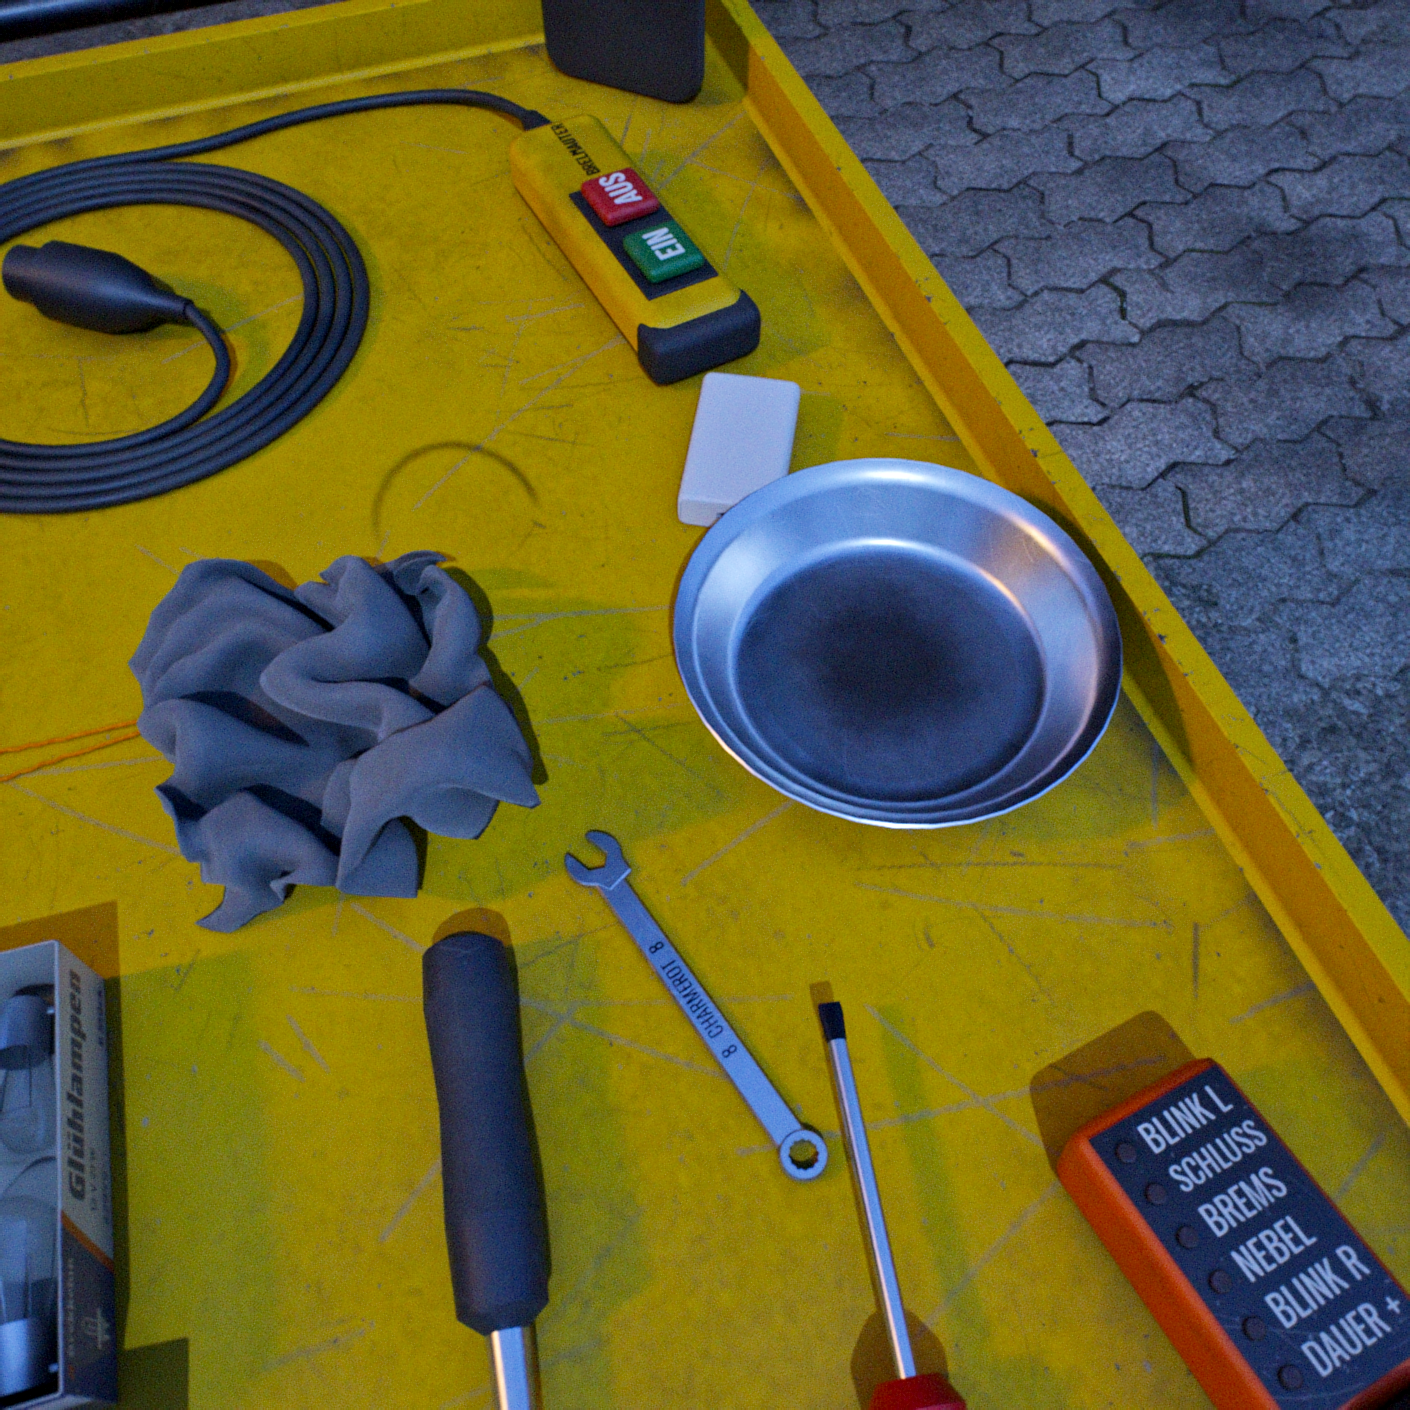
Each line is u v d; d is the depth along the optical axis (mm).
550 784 428
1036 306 1692
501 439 511
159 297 521
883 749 425
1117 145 1881
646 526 488
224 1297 343
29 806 420
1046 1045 383
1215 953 400
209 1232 352
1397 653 1400
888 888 410
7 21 633
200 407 510
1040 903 408
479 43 651
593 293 558
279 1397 331
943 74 1969
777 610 455
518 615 465
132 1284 344
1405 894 1247
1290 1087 378
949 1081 377
